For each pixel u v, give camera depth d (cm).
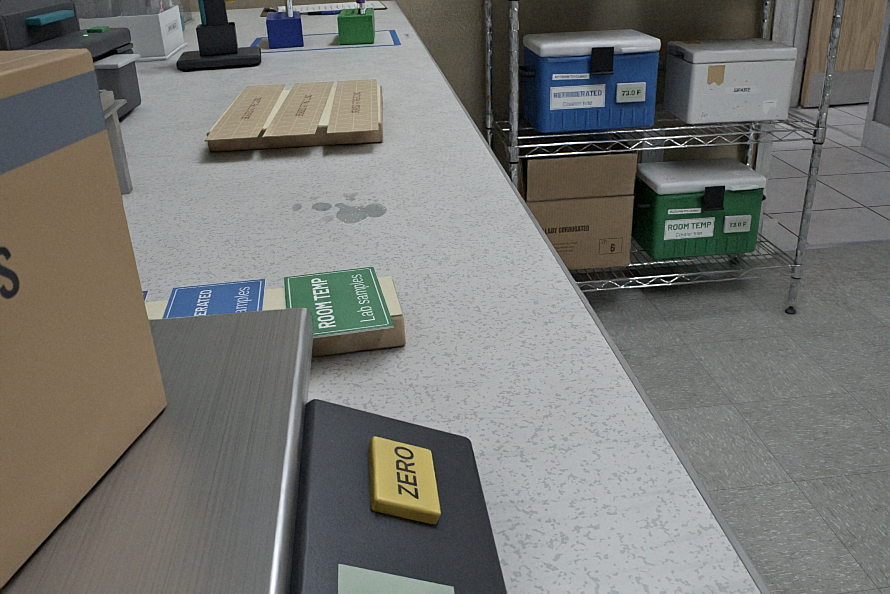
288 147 76.9
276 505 22.4
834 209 315.0
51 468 21.3
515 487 29.8
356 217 57.6
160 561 20.5
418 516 24.4
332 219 57.7
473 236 53.5
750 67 212.4
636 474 30.2
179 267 50.6
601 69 207.4
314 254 51.7
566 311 42.9
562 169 216.2
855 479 165.8
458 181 64.9
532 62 215.2
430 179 65.7
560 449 31.8
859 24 459.2
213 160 73.9
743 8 237.2
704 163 241.9
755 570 25.4
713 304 242.8
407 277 47.8
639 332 228.4
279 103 86.7
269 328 32.3
